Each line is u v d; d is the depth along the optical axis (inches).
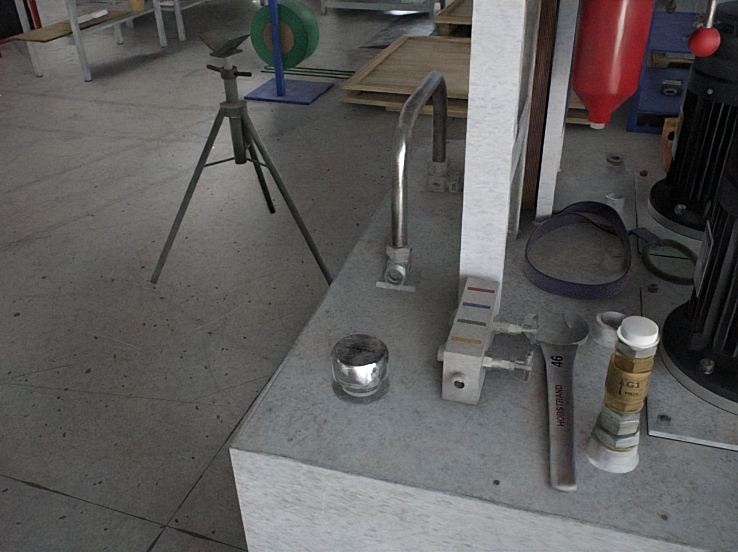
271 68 191.41
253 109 162.92
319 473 34.37
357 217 115.57
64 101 171.76
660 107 143.80
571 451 34.07
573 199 58.04
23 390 81.15
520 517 31.87
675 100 147.20
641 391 31.13
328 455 34.80
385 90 155.87
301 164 134.86
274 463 34.98
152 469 70.42
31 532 64.36
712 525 30.73
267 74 186.66
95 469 70.62
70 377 82.90
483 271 42.66
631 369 30.53
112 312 94.12
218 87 178.07
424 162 65.38
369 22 235.01
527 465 33.91
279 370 40.45
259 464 35.37
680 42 138.71
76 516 65.75
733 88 46.06
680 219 51.37
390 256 46.60
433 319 44.28
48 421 76.68
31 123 158.84
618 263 48.16
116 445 73.35
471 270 42.87
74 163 138.31
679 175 52.08
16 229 115.20
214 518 65.14
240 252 106.84
